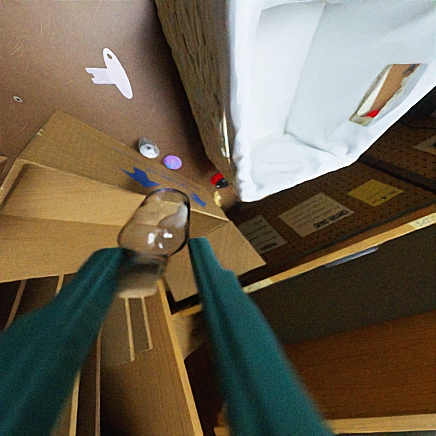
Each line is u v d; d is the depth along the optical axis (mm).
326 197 536
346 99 217
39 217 314
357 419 204
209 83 135
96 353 296
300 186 598
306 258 378
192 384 533
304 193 580
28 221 297
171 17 133
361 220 464
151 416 323
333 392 249
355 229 463
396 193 445
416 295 385
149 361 373
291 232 553
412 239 423
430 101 420
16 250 253
